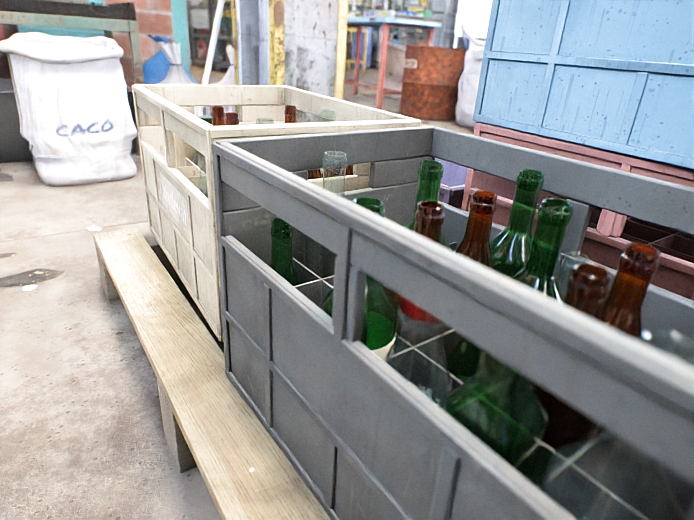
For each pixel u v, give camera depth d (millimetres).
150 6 3745
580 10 623
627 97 594
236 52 2310
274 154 570
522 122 727
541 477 367
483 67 765
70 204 1637
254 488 501
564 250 580
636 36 573
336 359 406
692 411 181
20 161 2077
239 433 569
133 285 877
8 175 1886
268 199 449
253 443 556
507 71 733
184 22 3924
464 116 3679
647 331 520
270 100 1147
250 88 1110
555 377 232
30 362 872
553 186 575
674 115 555
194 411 597
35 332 957
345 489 442
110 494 638
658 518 383
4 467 666
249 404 606
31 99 1668
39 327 973
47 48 1811
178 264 912
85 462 682
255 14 2257
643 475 386
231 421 585
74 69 1677
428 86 3909
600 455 388
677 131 555
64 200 1670
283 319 477
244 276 540
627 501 402
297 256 650
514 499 265
